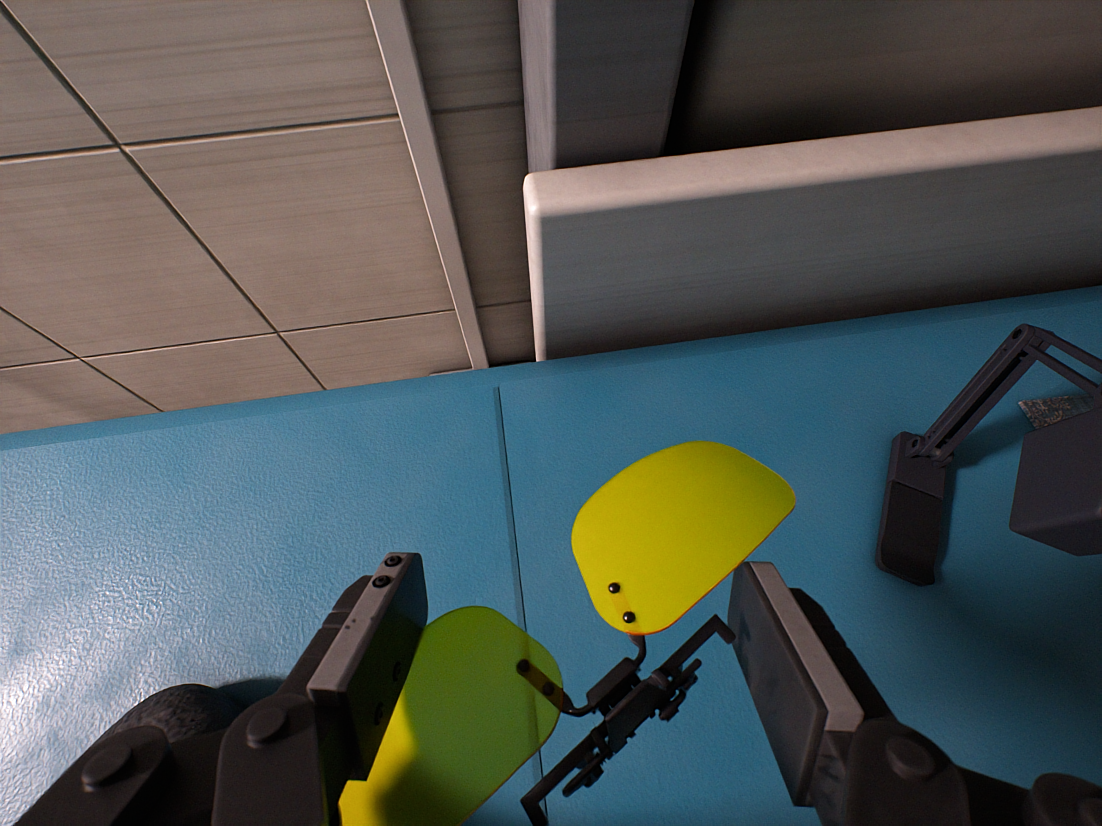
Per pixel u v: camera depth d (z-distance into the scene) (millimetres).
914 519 234
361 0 269
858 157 226
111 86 287
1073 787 58
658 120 222
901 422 267
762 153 229
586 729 200
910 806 57
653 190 219
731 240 249
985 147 227
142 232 374
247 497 255
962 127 235
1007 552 231
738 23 205
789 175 222
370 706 83
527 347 580
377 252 423
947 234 269
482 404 280
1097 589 221
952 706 201
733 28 207
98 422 284
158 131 312
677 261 256
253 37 276
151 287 421
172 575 236
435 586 230
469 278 461
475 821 186
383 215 391
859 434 264
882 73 233
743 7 200
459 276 440
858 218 248
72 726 206
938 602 221
